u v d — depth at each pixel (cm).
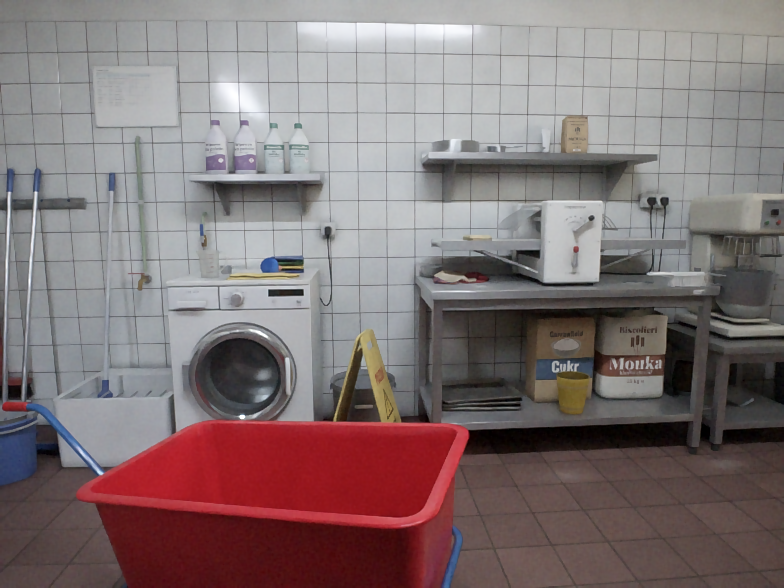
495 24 263.5
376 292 278.2
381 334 281.6
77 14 249.8
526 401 255.3
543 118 271.1
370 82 263.0
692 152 278.8
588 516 189.8
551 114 271.1
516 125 270.7
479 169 272.7
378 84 263.4
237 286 215.5
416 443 134.1
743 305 245.7
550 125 265.0
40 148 256.8
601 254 283.4
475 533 180.1
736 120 277.9
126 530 112.8
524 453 242.3
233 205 267.0
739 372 291.5
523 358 288.8
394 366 284.5
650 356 252.7
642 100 273.2
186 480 144.5
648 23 268.3
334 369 282.6
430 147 269.5
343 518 92.8
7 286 251.9
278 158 249.9
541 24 264.9
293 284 216.8
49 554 167.3
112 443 227.4
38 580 154.7
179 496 140.9
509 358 288.2
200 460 151.1
